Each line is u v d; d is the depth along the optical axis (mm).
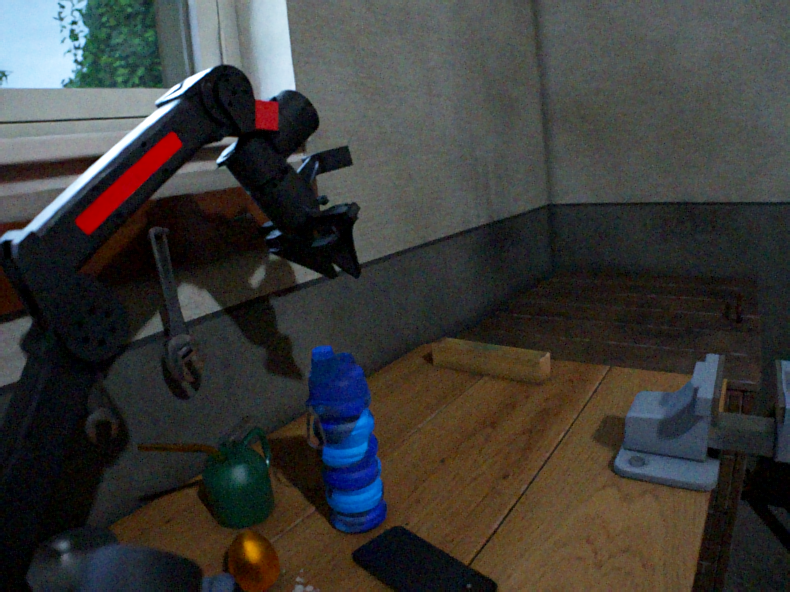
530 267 1748
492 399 895
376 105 1030
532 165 1722
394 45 1064
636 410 654
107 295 388
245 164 512
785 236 1451
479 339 1256
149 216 638
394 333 1129
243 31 884
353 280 1008
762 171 1444
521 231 1668
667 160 1600
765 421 592
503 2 1493
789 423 508
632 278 1677
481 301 1460
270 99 521
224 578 294
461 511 605
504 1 1499
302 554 551
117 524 614
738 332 1101
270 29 846
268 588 500
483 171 1428
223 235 737
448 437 784
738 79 1412
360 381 550
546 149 1824
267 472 625
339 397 536
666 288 1518
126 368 638
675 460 622
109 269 597
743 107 1426
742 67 1396
